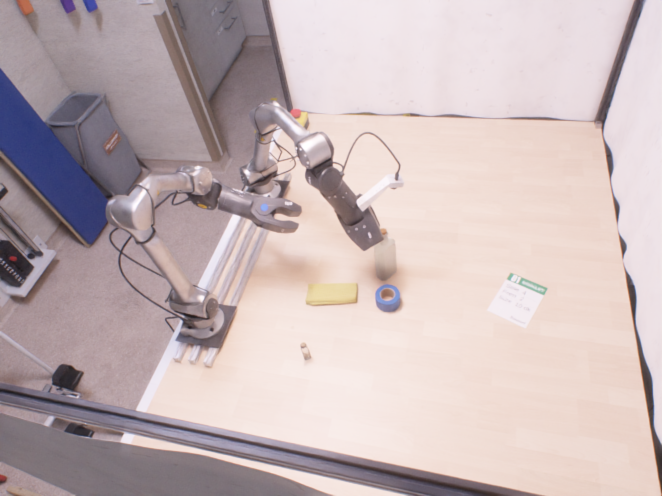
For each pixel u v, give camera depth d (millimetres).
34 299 2629
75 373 2067
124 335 2397
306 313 1360
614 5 1434
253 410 1197
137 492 721
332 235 1536
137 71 2654
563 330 1224
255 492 558
